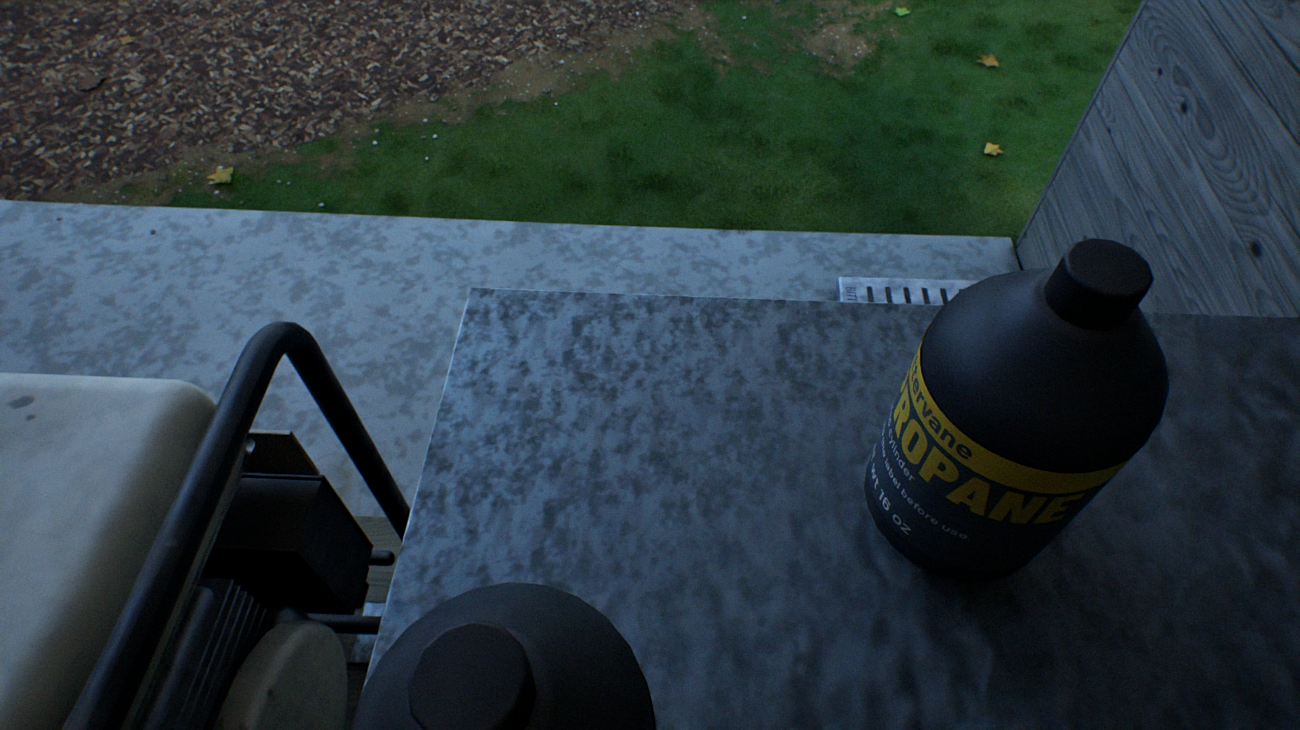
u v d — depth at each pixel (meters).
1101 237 1.541
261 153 2.149
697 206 2.033
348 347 1.749
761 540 0.451
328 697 0.882
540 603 0.262
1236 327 0.546
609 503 0.465
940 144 2.177
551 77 2.366
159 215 2.002
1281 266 1.083
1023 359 0.315
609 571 0.440
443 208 2.026
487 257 1.917
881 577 0.438
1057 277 0.307
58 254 1.919
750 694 0.402
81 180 2.084
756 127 2.227
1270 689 0.405
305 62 2.409
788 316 0.552
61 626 0.559
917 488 0.386
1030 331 0.314
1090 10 2.583
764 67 2.395
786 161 2.138
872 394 0.512
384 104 2.285
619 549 0.448
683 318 0.551
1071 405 0.311
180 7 2.595
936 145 2.174
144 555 0.617
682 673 0.408
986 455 0.335
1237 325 0.547
